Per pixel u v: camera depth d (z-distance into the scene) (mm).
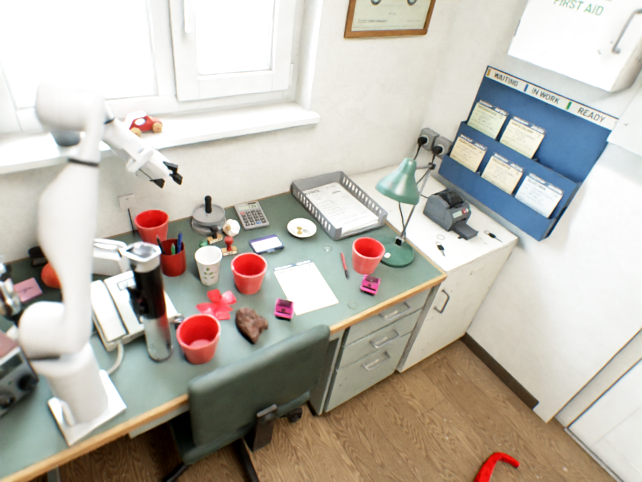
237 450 1492
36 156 1110
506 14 1535
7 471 833
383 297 1336
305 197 1642
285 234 1530
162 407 973
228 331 1161
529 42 1349
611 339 1511
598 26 1176
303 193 1648
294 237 1522
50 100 679
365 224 1617
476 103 1729
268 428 1146
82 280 747
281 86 1549
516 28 1371
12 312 966
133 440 1585
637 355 1503
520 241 1725
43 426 908
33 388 971
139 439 1591
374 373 1701
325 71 1513
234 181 1582
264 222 1550
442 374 1981
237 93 1466
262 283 1321
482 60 1663
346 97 1643
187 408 1060
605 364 1609
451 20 1711
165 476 1502
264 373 974
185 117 1405
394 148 2004
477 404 1878
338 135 1743
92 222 752
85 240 740
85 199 729
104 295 1117
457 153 1817
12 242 1250
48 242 710
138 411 957
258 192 1684
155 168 1179
